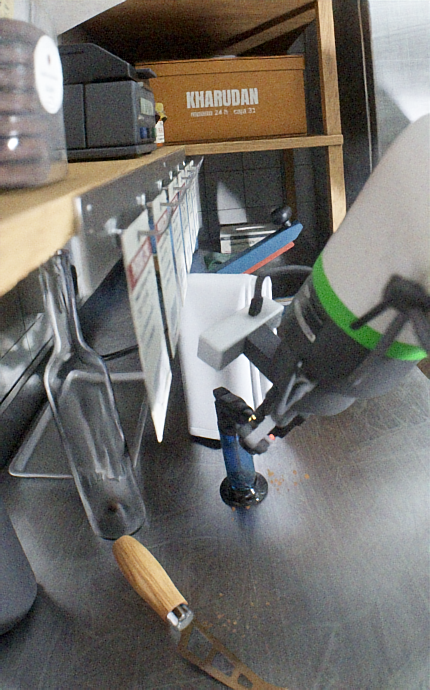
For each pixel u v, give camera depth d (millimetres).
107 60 451
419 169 209
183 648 188
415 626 206
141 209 333
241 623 217
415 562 268
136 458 404
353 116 1112
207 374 473
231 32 1214
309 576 263
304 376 254
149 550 285
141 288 233
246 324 330
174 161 612
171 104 931
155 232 246
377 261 220
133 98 458
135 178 321
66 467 386
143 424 472
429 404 515
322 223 1544
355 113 1095
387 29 958
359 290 225
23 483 347
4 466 368
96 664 169
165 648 190
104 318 844
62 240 165
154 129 566
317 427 489
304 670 178
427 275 169
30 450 400
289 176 1584
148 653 184
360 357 230
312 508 348
